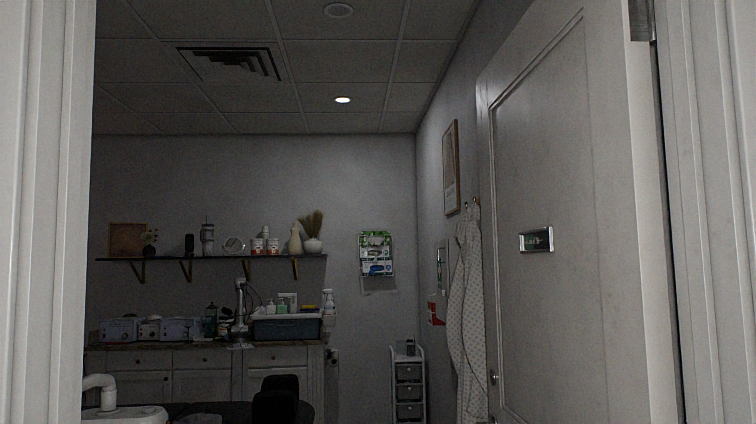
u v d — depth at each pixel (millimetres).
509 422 1302
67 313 610
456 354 1932
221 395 3653
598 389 865
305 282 4239
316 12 2286
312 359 3702
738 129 612
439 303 2668
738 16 618
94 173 4238
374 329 4230
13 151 556
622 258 768
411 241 4320
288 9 2254
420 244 4177
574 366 954
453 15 2338
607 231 811
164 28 2409
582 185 913
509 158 1305
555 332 1037
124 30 2421
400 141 4403
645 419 715
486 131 1472
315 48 2663
